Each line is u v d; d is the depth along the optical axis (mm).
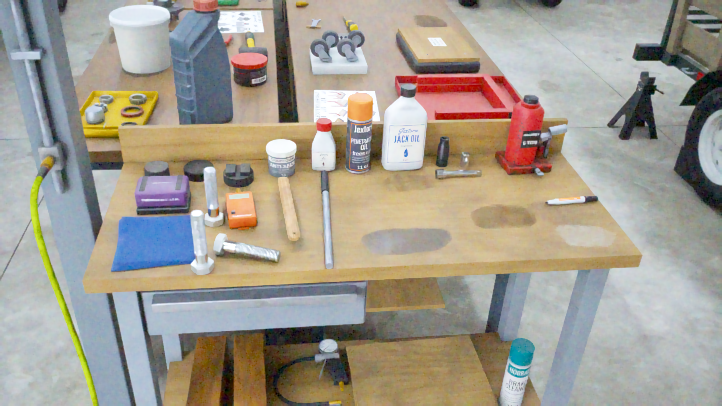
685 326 2543
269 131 1720
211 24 1759
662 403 2217
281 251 1424
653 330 2517
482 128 1792
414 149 1708
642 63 5013
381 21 2824
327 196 1593
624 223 3137
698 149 3358
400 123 1660
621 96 4460
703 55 3585
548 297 2657
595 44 5348
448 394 1908
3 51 4713
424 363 2006
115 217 1509
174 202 1513
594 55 5124
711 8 3488
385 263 1403
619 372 2328
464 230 1518
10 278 2629
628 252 1470
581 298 1575
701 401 2231
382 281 2360
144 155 1714
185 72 1763
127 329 1454
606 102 4355
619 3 6421
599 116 4162
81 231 1697
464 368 1995
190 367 2007
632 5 6378
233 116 1980
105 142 1811
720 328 2541
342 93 2156
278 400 1914
